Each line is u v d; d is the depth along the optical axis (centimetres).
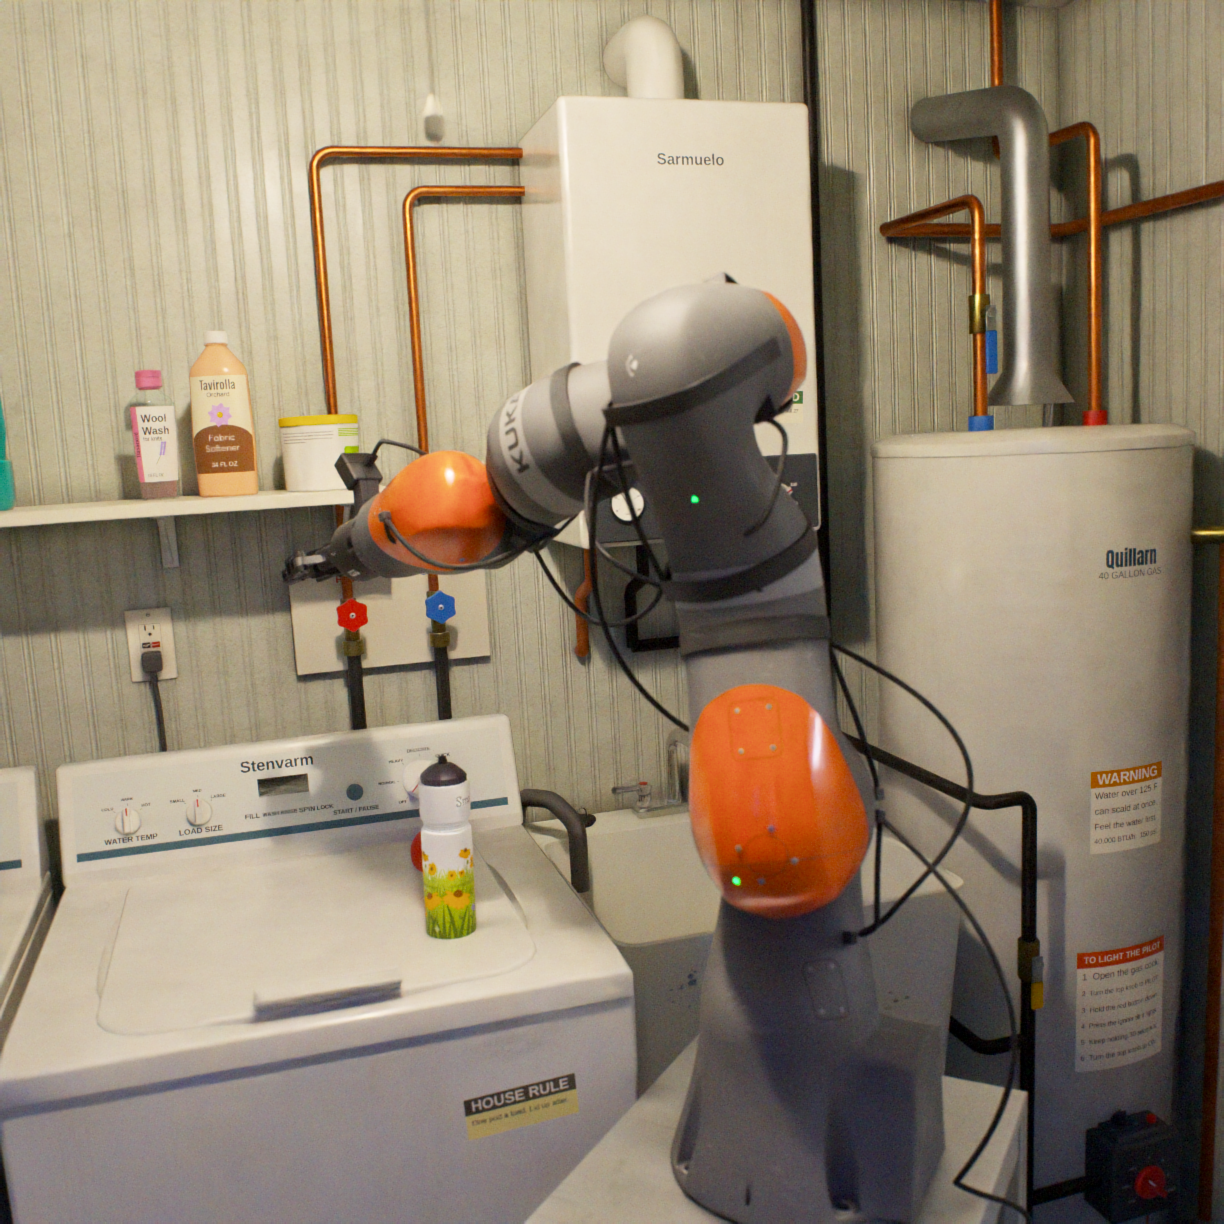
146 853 176.8
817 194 211.9
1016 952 188.5
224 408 175.4
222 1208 128.6
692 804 107.6
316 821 183.9
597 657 213.6
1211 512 201.4
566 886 165.1
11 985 148.8
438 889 146.8
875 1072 108.7
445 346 199.2
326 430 177.1
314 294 192.2
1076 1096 190.0
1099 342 197.5
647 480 105.5
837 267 217.9
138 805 177.9
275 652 197.3
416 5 191.2
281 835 182.3
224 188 186.3
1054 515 177.2
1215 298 196.1
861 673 229.4
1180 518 183.5
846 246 217.9
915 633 192.6
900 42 216.1
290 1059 128.9
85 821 175.5
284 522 195.2
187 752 182.2
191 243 185.9
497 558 124.6
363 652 194.8
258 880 171.5
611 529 182.5
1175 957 195.0
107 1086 123.1
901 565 194.0
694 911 210.3
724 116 180.4
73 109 178.7
